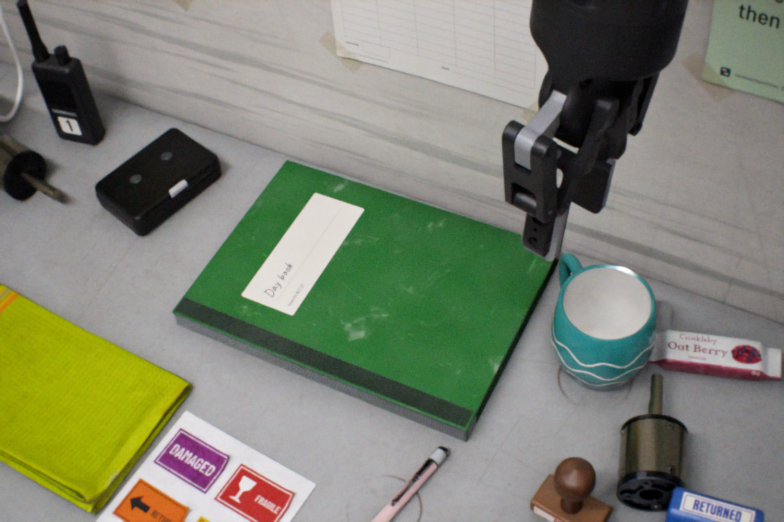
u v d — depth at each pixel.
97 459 0.871
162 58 1.109
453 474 0.853
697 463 0.838
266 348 0.928
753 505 0.808
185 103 1.148
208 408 0.915
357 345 0.922
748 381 0.884
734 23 0.728
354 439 0.883
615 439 0.861
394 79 0.955
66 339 0.959
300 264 0.989
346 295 0.960
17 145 1.089
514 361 0.921
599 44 0.466
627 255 0.967
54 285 1.024
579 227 0.973
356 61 0.963
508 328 0.920
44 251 1.056
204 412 0.913
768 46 0.727
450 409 0.871
